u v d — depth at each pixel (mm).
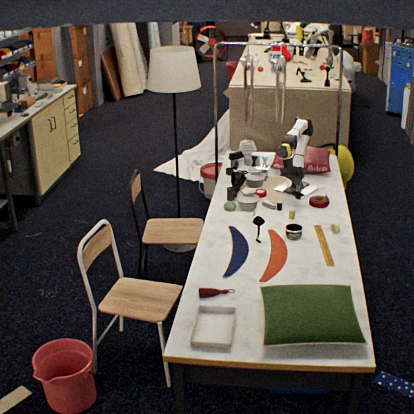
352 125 7141
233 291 2416
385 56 9091
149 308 2857
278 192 3349
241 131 5918
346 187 5306
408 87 6899
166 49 3849
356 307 2265
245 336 2129
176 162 4069
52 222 4784
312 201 3149
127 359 3152
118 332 3386
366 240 4346
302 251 2709
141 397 2862
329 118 5703
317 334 2003
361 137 6688
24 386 2919
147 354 3192
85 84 7852
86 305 3652
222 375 2132
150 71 3702
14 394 2851
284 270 2557
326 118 5709
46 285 3876
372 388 2836
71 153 5781
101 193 5320
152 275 3983
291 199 3258
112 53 8716
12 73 5170
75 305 3652
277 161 3621
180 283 3880
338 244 2758
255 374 2105
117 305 2885
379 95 8662
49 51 7545
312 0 1363
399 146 6384
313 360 1979
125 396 2868
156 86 3678
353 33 14283
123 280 3105
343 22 1375
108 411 2762
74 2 1457
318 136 5810
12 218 4568
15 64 5292
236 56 11828
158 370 3062
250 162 3734
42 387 2918
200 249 2757
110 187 5445
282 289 2265
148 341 3303
